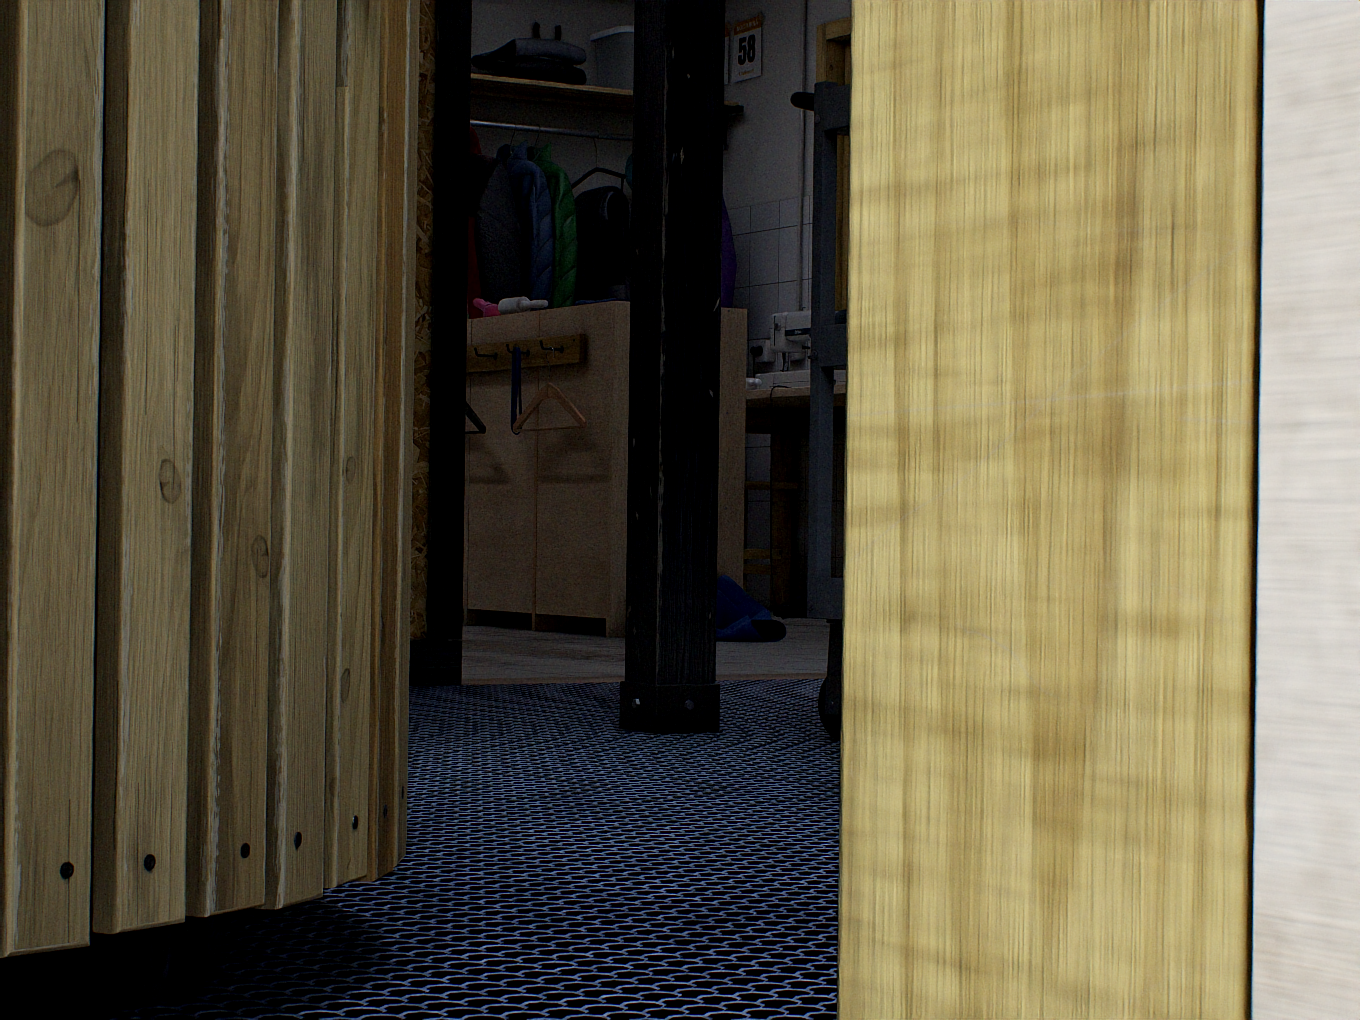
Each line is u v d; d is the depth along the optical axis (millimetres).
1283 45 289
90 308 1455
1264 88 291
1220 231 311
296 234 1605
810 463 3922
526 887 2276
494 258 9700
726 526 7676
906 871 361
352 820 1691
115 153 1482
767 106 10377
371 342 1714
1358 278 279
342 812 1674
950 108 355
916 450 360
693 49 4029
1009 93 345
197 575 1539
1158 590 319
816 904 2215
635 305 4072
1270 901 288
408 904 2172
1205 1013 311
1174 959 316
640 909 2171
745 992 1774
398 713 1807
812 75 10119
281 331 1602
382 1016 1674
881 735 366
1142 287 322
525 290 9977
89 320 1455
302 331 1614
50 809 1437
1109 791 326
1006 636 343
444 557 5149
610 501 7495
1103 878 327
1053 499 336
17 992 1585
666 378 4006
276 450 1602
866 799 369
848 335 375
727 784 3236
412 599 5125
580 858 2484
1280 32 289
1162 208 320
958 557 352
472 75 9892
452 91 5158
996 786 345
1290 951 285
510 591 7991
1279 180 289
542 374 7846
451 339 5157
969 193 351
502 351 8007
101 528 1483
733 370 7688
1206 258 313
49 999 1607
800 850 2572
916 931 358
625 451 7514
